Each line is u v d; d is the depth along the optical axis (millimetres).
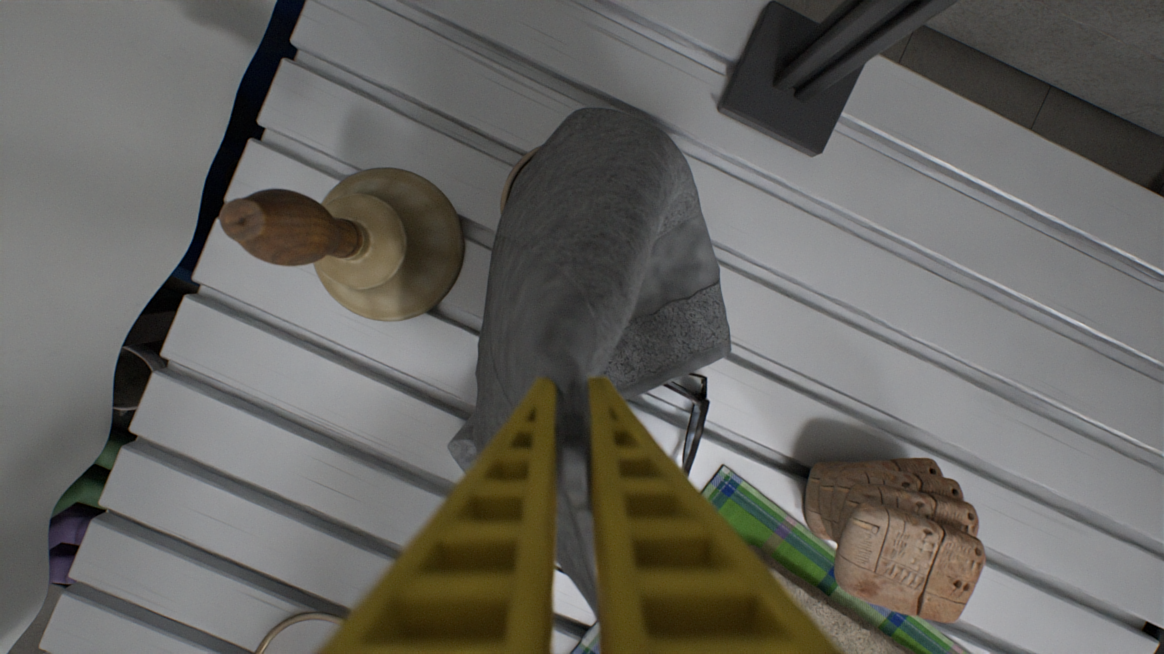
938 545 280
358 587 357
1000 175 346
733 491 355
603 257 173
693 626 62
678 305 332
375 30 330
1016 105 1241
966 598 285
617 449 91
